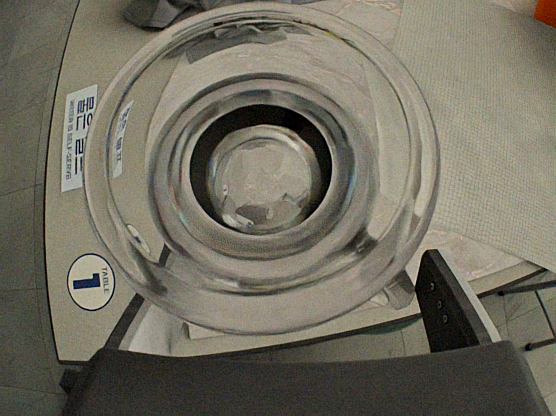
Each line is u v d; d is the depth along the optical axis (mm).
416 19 430
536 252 335
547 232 341
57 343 314
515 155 370
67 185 365
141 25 427
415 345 1015
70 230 351
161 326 107
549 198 354
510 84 402
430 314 113
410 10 436
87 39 432
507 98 394
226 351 316
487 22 438
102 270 338
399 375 61
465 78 401
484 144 374
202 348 317
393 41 417
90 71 413
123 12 445
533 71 412
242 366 66
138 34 428
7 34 1476
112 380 61
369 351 1014
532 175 363
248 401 59
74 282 334
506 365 57
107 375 62
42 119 1268
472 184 359
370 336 1028
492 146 373
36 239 1119
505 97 395
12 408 910
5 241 1115
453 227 346
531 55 423
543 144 376
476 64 409
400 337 1024
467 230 345
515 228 344
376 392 59
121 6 449
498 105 391
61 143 382
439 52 413
